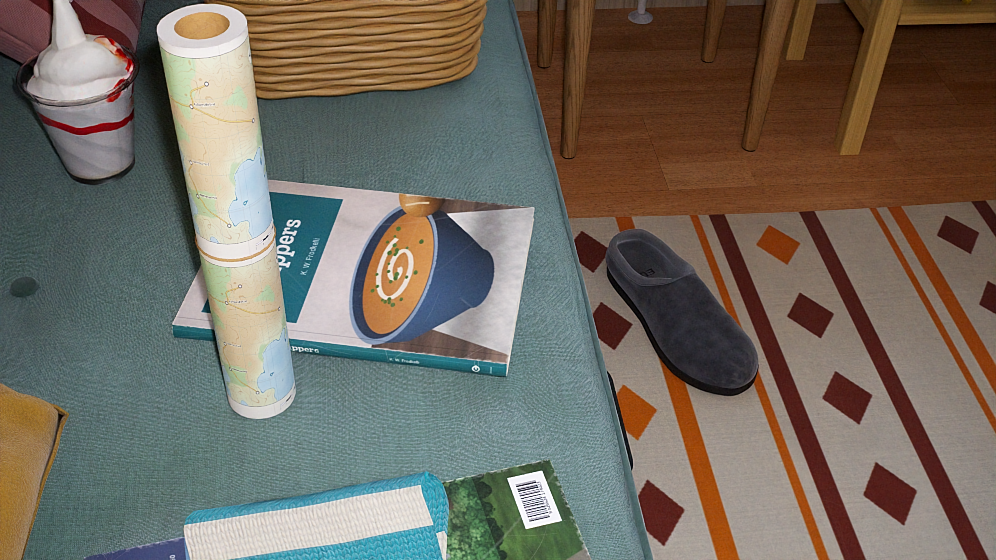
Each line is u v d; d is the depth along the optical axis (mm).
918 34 1993
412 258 822
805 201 1624
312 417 727
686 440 1282
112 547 662
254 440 712
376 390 743
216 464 701
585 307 835
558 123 1752
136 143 941
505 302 790
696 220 1578
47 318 802
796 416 1313
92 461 698
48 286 826
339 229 844
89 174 883
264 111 981
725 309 1444
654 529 1191
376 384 747
